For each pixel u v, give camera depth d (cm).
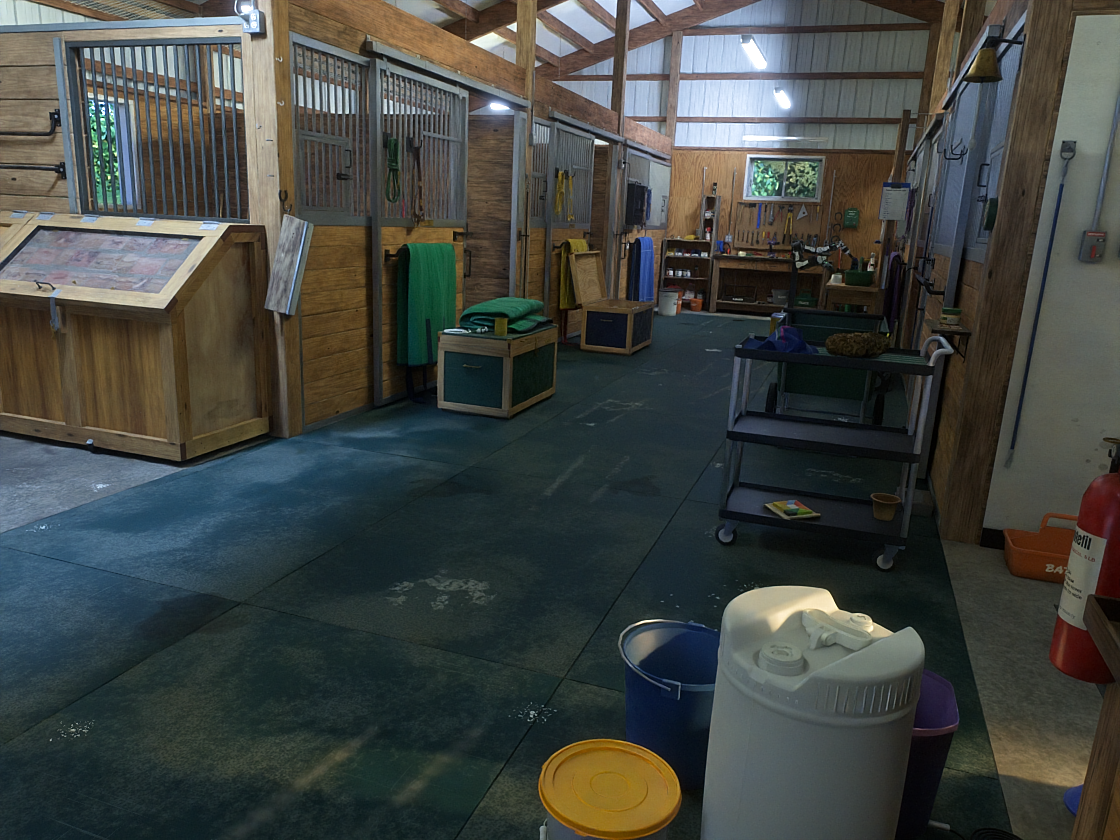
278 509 378.3
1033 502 363.1
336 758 209.5
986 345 356.0
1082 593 135.1
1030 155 335.3
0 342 458.5
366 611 286.6
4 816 184.8
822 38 1237.6
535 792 200.6
